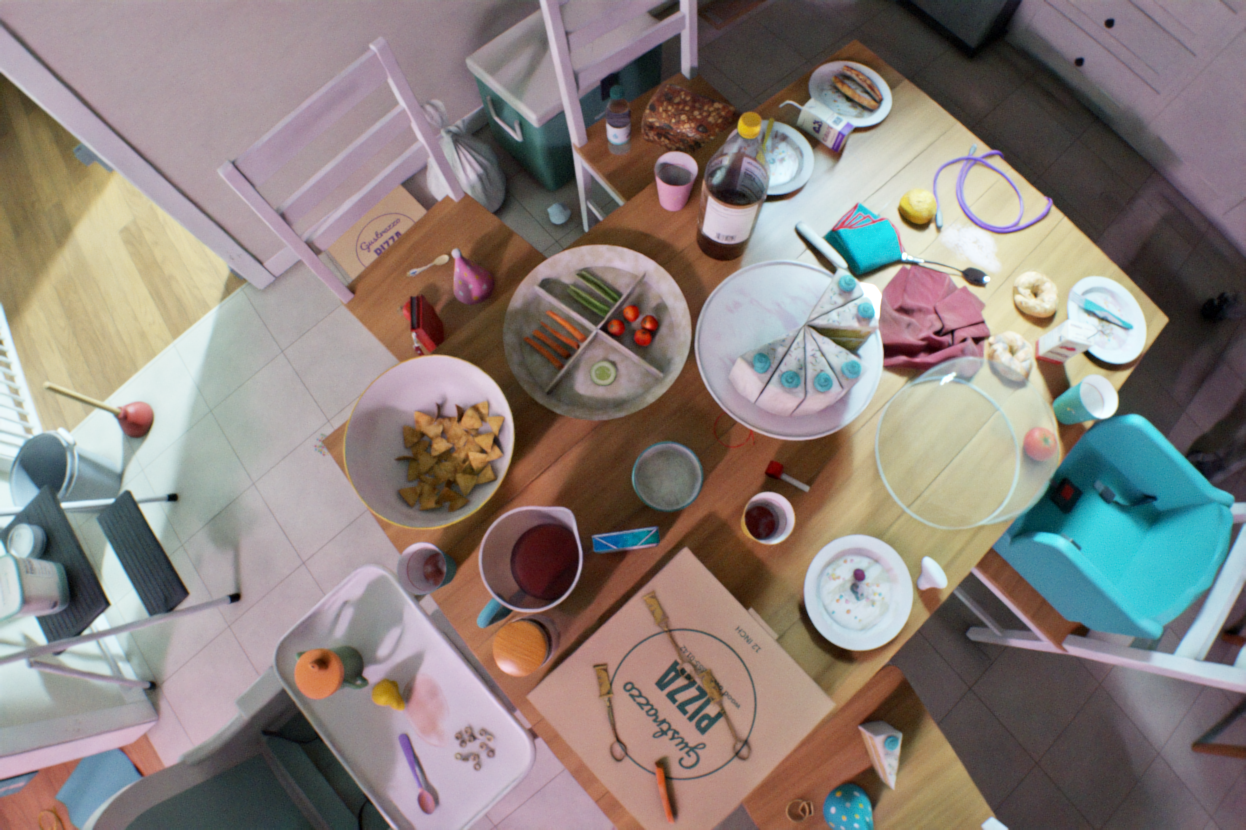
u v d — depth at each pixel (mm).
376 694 921
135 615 1667
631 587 968
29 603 1105
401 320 1427
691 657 893
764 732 859
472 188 1858
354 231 1971
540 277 1103
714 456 1025
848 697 910
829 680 919
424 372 1010
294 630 972
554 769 1547
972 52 2164
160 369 1897
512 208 2032
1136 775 1477
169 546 1728
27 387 1891
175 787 832
